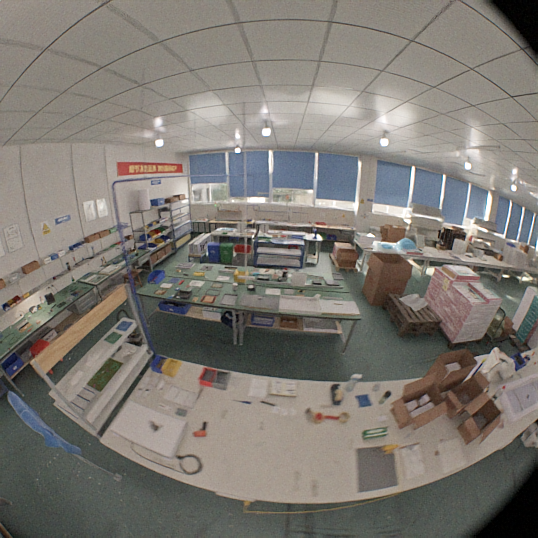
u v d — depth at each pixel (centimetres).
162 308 376.4
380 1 31.8
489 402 69.4
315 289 329.7
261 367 277.8
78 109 169.4
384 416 123.8
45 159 254.6
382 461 86.9
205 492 119.2
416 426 92.2
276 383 178.3
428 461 67.7
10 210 207.8
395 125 239.6
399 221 698.4
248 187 803.1
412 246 512.2
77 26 45.7
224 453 116.5
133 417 133.7
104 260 443.5
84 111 181.5
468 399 97.3
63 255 313.2
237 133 457.5
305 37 88.0
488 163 203.9
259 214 843.2
